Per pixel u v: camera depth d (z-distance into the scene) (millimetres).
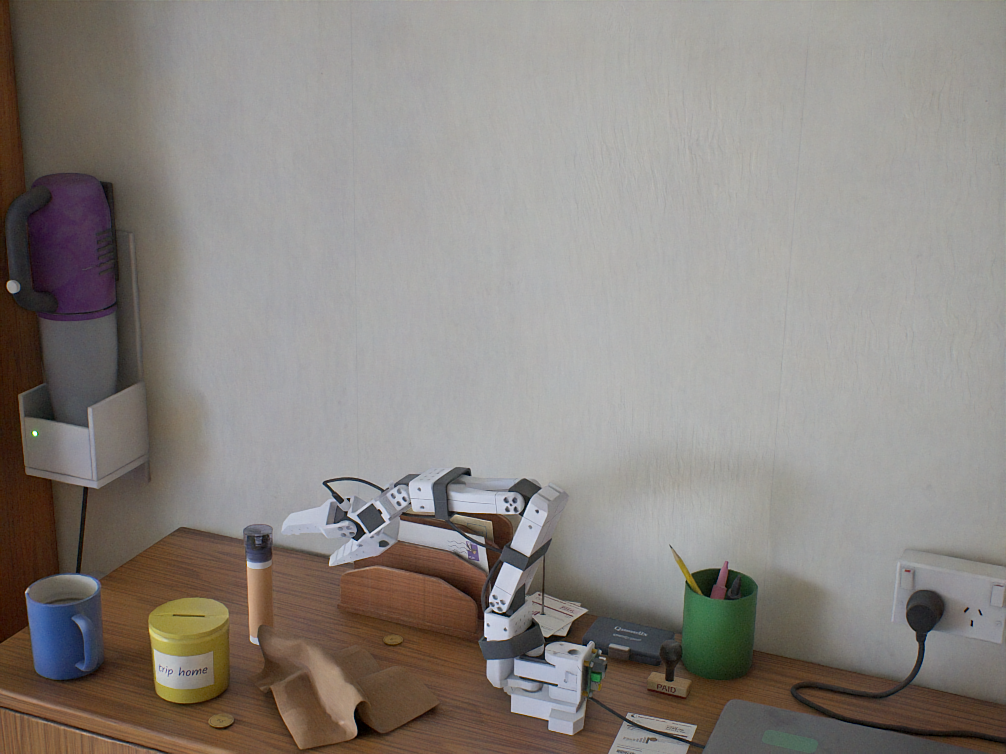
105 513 2143
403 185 1800
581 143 1695
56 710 1646
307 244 1878
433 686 1692
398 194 1807
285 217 1879
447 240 1799
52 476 1993
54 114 1973
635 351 1744
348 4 1760
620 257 1717
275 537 2034
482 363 1829
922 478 1653
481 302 1805
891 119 1554
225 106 1867
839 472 1688
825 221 1612
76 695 1664
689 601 1709
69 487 2156
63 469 1982
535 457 1838
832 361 1654
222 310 1959
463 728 1613
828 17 1549
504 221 1762
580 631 1815
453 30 1717
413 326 1852
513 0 1678
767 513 1738
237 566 1964
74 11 1914
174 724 1612
